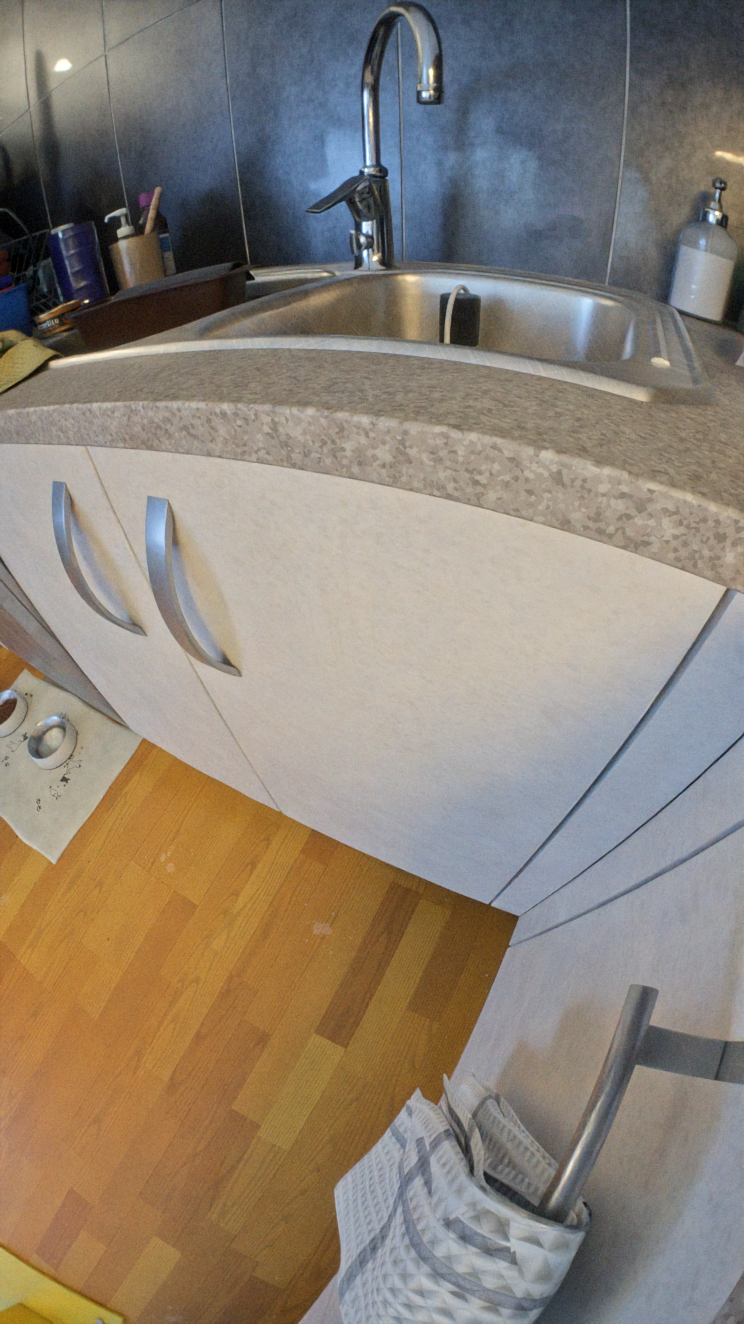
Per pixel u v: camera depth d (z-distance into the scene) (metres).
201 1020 0.725
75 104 0.334
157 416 0.195
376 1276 0.086
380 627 0.290
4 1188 0.393
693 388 0.182
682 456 0.144
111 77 0.292
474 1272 0.068
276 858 0.933
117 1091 0.613
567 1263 0.064
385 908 0.870
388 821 0.584
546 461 0.143
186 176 0.493
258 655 0.391
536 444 0.143
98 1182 0.473
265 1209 0.492
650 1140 0.117
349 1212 0.164
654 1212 0.082
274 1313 0.323
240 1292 0.352
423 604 0.258
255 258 0.614
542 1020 0.339
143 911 0.852
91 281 0.489
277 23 0.227
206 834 0.962
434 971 0.792
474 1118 0.234
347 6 0.198
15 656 1.297
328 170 0.455
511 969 0.570
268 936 0.834
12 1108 0.534
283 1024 0.730
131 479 0.280
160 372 0.224
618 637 0.214
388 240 0.440
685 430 0.160
